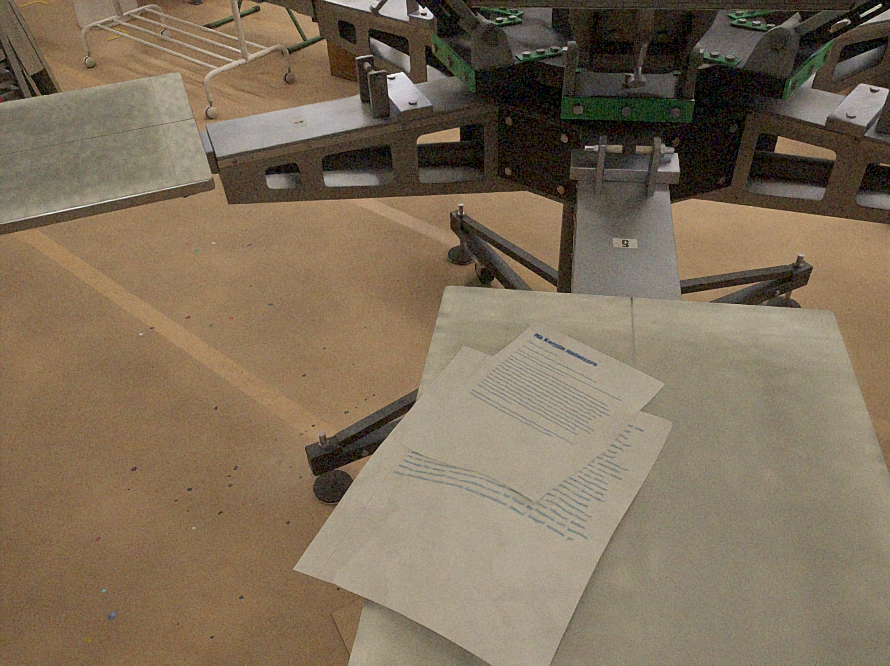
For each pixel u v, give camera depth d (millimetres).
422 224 2584
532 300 820
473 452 648
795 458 646
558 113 1245
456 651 532
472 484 605
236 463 1833
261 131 1237
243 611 1543
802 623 537
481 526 574
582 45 1060
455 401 709
